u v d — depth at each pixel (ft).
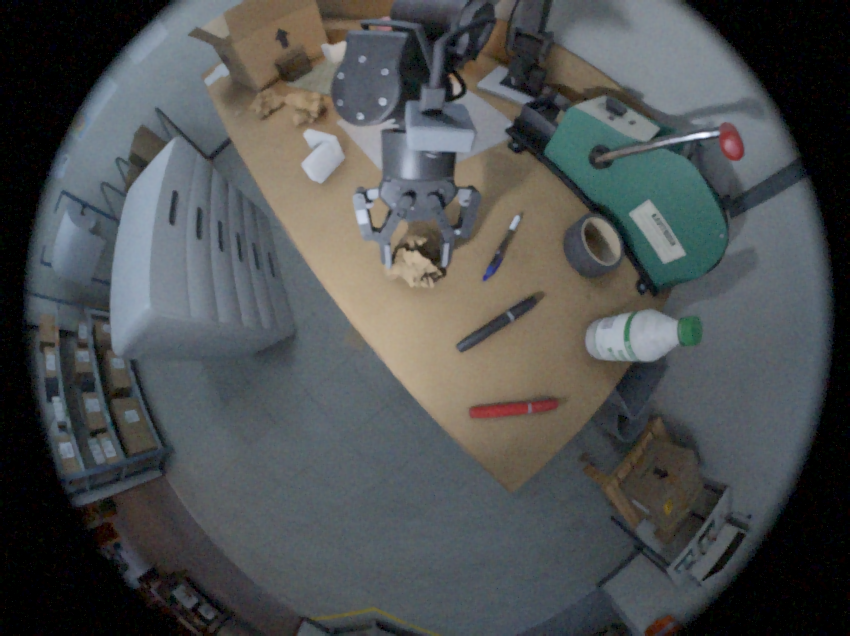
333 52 1.300
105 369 2.599
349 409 3.837
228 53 0.865
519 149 1.250
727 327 1.223
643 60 0.575
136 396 3.243
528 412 1.029
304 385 3.879
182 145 1.599
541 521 3.515
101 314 3.069
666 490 1.811
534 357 1.112
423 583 3.273
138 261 1.197
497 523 3.534
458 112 0.359
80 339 1.727
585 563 3.232
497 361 1.110
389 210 0.882
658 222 0.858
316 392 3.865
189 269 1.761
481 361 1.109
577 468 3.673
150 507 3.000
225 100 1.448
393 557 3.400
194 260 1.865
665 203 0.751
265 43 0.933
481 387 1.094
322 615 2.886
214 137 4.095
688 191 0.589
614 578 2.774
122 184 2.278
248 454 3.657
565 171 1.195
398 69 0.317
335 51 1.299
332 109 1.328
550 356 1.112
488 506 3.596
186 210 1.781
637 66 0.658
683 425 2.453
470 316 1.136
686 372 2.069
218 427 3.707
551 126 1.049
